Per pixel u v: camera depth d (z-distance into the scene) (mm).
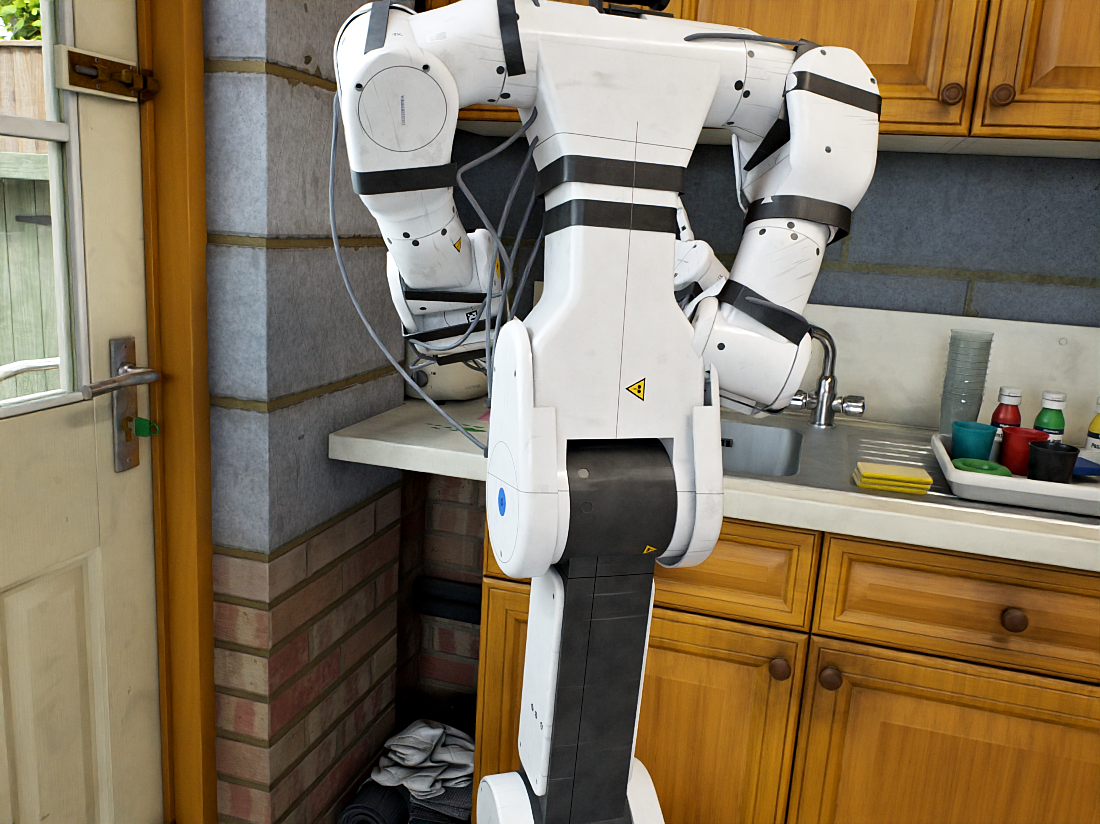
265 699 1373
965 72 1354
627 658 989
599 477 914
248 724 1388
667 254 920
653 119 900
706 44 913
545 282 975
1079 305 1651
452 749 1661
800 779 1340
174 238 1225
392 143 862
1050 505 1267
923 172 1685
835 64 936
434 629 2171
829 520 1236
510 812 1026
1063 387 1673
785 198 930
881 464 1365
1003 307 1688
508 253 1945
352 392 1502
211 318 1272
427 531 2127
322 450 1431
